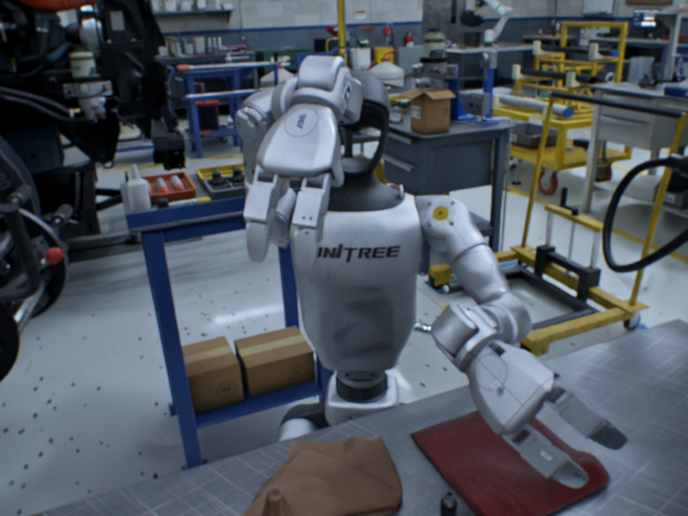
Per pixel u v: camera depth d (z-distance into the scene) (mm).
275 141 602
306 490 627
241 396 1940
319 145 587
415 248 884
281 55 8752
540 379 567
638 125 3577
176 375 1741
